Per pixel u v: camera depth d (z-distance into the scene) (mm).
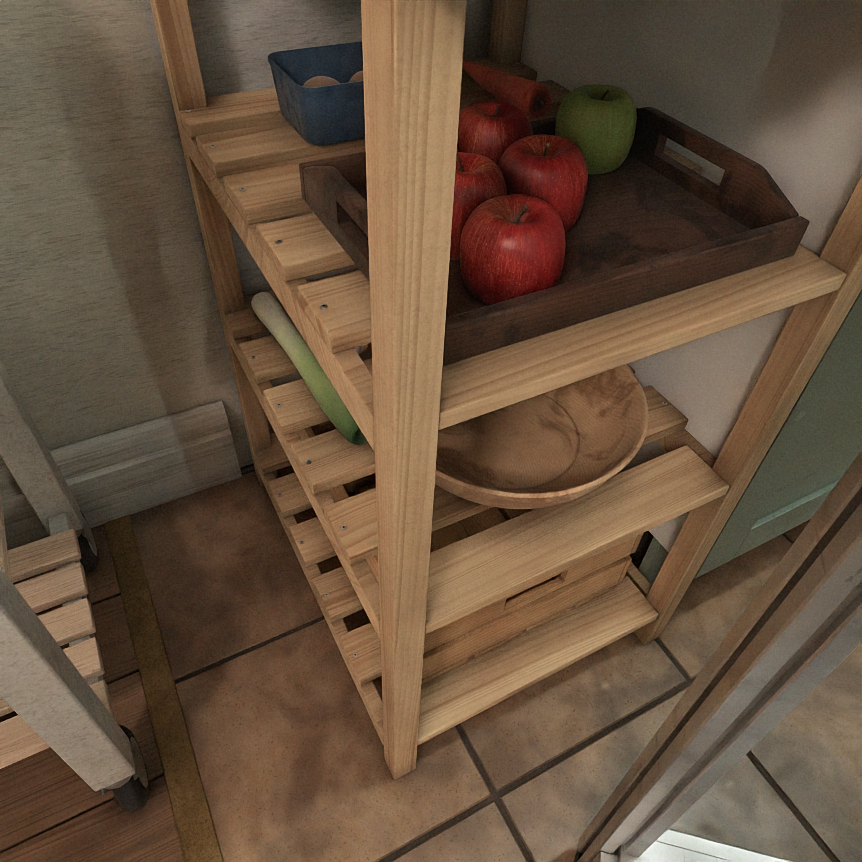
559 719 929
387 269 335
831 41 544
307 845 813
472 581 649
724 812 855
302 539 1012
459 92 284
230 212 653
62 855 796
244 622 1012
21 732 718
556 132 643
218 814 833
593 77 790
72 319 895
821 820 853
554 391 817
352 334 478
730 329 726
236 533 1123
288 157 683
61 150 761
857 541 309
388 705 727
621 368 766
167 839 812
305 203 615
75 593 837
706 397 789
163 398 1046
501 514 1043
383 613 601
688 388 810
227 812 834
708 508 790
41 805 832
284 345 853
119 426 1041
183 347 1003
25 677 556
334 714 922
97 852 800
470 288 484
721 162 591
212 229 842
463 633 813
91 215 822
